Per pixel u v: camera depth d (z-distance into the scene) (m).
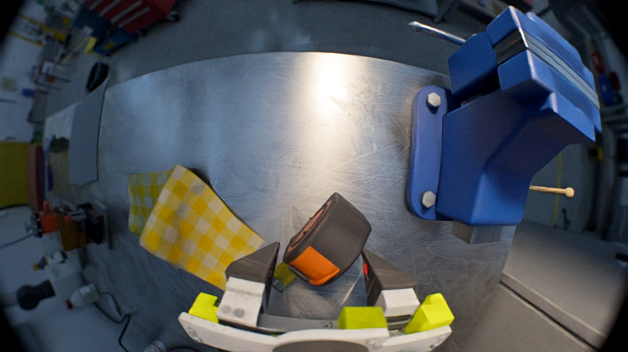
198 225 0.217
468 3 0.742
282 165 0.219
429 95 0.176
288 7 1.076
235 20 1.116
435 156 0.186
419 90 0.188
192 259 0.206
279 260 0.223
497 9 0.698
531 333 0.092
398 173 0.207
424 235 0.205
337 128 0.211
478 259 0.197
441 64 0.992
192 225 0.211
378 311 0.083
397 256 0.209
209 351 0.246
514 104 0.075
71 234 0.176
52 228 0.135
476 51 0.106
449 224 0.202
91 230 0.210
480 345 0.174
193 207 0.213
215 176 0.227
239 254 0.226
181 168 0.206
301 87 0.214
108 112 0.253
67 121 0.291
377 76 0.205
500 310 0.172
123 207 0.251
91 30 0.793
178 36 1.171
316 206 0.216
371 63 0.205
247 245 0.223
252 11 1.102
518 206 0.111
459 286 0.201
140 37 1.231
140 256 0.251
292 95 0.215
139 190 0.227
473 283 0.198
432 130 0.186
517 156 0.092
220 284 0.218
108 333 0.255
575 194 0.809
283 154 0.218
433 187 0.188
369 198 0.211
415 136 0.190
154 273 0.248
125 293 0.268
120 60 1.270
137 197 0.233
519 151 0.087
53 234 0.351
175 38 1.175
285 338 0.071
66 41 1.458
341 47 1.056
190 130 0.229
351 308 0.085
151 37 1.210
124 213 0.252
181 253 0.194
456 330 0.201
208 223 0.224
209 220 0.224
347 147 0.211
